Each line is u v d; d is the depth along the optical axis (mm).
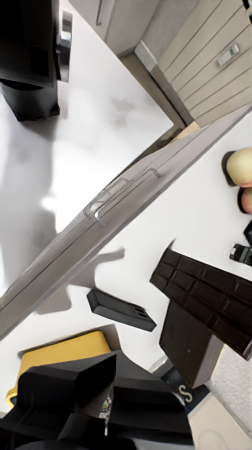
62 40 77
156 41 819
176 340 264
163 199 250
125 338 279
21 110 151
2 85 117
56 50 88
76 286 227
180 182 255
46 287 279
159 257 267
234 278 150
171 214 260
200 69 744
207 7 529
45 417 53
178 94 950
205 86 802
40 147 183
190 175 260
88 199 216
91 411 68
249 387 276
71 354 207
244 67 620
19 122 169
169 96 1076
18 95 126
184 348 244
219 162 280
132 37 777
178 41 695
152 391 53
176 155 437
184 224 273
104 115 201
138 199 331
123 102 205
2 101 158
